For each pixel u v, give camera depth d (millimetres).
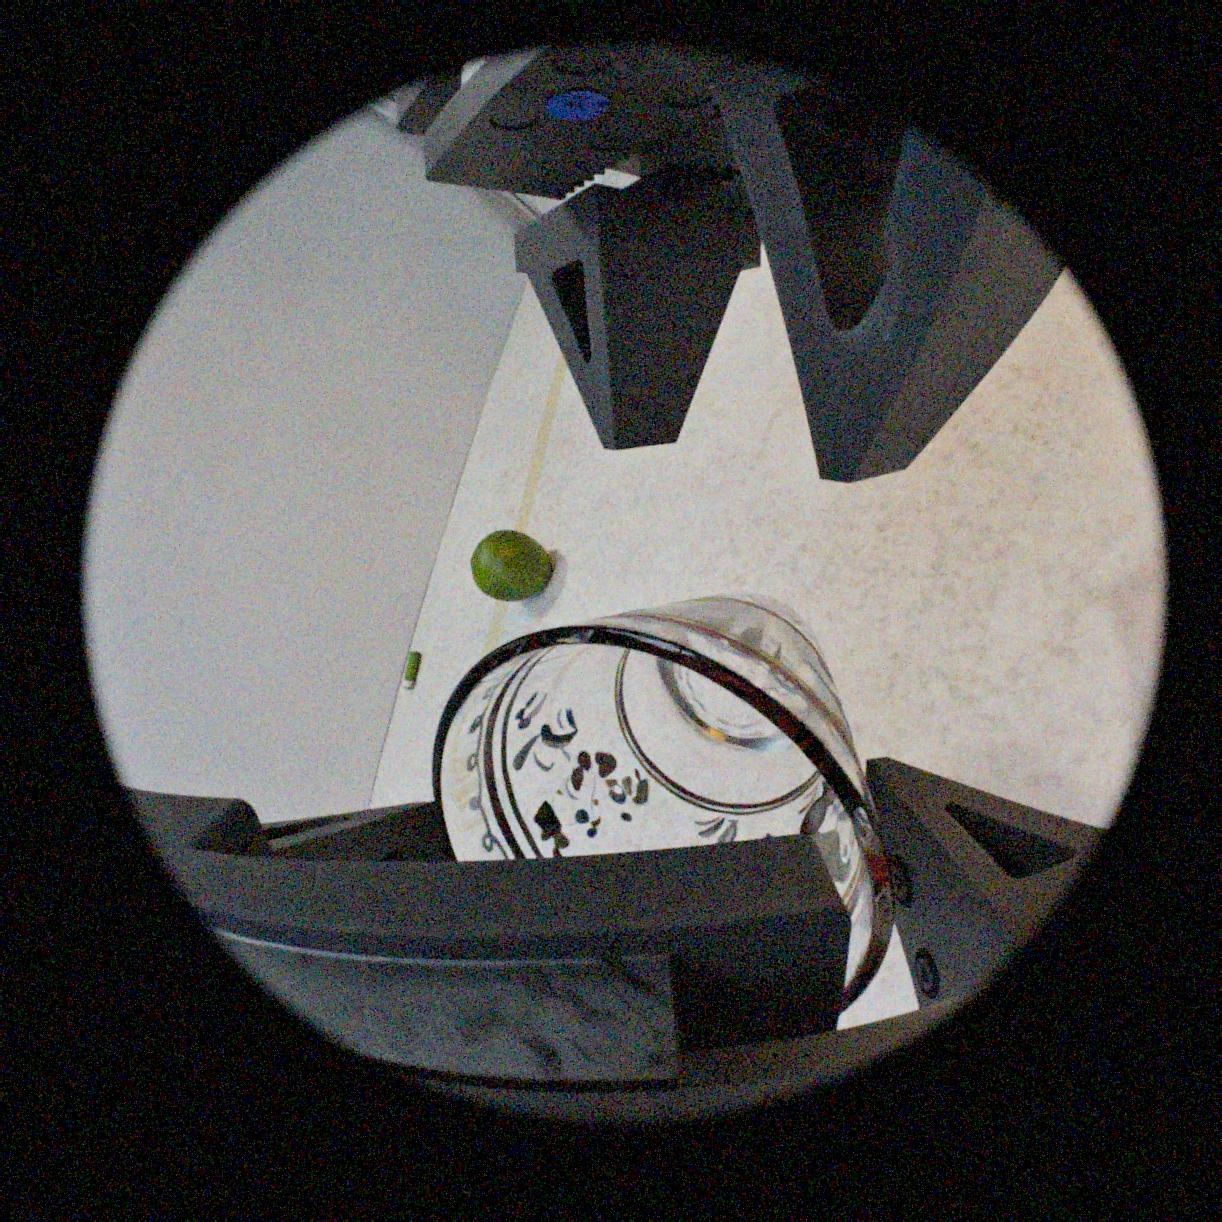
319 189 609
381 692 623
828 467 55
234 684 499
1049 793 166
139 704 423
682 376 94
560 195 78
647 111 51
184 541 476
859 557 260
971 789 69
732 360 391
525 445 619
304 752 544
